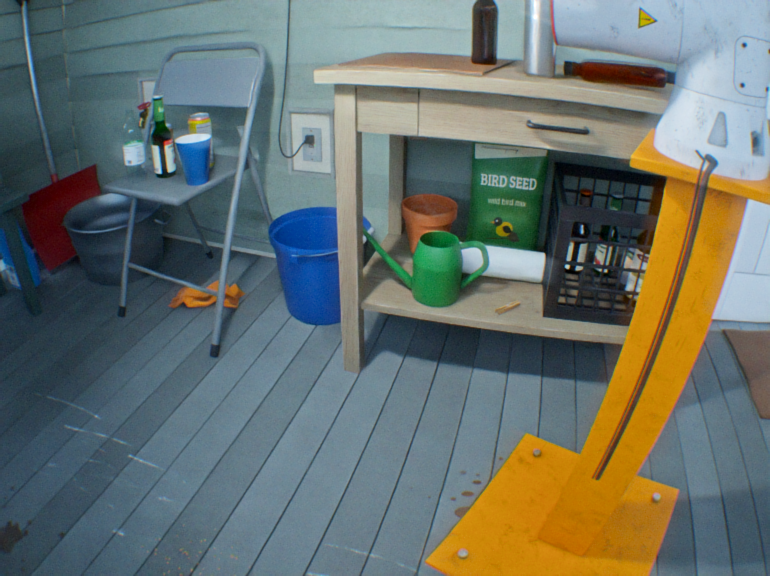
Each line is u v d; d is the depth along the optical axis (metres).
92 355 1.192
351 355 1.187
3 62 1.440
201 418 1.025
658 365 0.491
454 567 0.666
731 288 1.242
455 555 0.691
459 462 0.924
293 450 0.957
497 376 1.184
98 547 0.632
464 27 1.282
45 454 0.819
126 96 1.736
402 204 1.327
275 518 0.781
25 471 0.752
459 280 1.112
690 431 0.899
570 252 1.199
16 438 0.835
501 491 0.827
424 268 1.082
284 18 1.431
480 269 1.113
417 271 1.103
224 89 1.314
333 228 1.556
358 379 1.187
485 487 0.853
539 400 1.087
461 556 0.680
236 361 1.236
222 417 1.036
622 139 0.811
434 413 1.069
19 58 1.519
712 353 1.158
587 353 1.241
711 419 0.917
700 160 0.388
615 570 0.597
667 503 0.712
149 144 1.784
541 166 1.245
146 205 1.803
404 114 0.932
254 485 0.855
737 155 0.362
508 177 1.264
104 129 1.848
